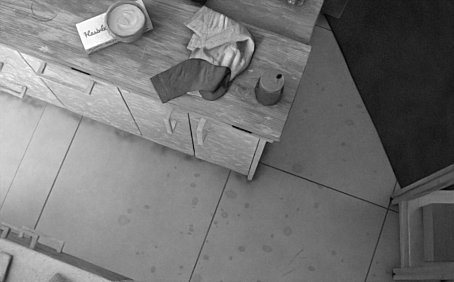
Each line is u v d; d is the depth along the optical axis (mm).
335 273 2147
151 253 2152
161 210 2186
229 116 1399
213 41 1406
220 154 1948
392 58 2327
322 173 2227
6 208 2177
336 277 2144
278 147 2245
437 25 2362
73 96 1913
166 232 2169
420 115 2279
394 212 2199
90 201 2188
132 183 2206
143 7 1417
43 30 1438
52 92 1979
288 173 2225
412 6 2378
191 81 1412
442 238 1927
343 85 2303
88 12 1450
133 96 1624
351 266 2154
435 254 1916
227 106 1404
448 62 2328
